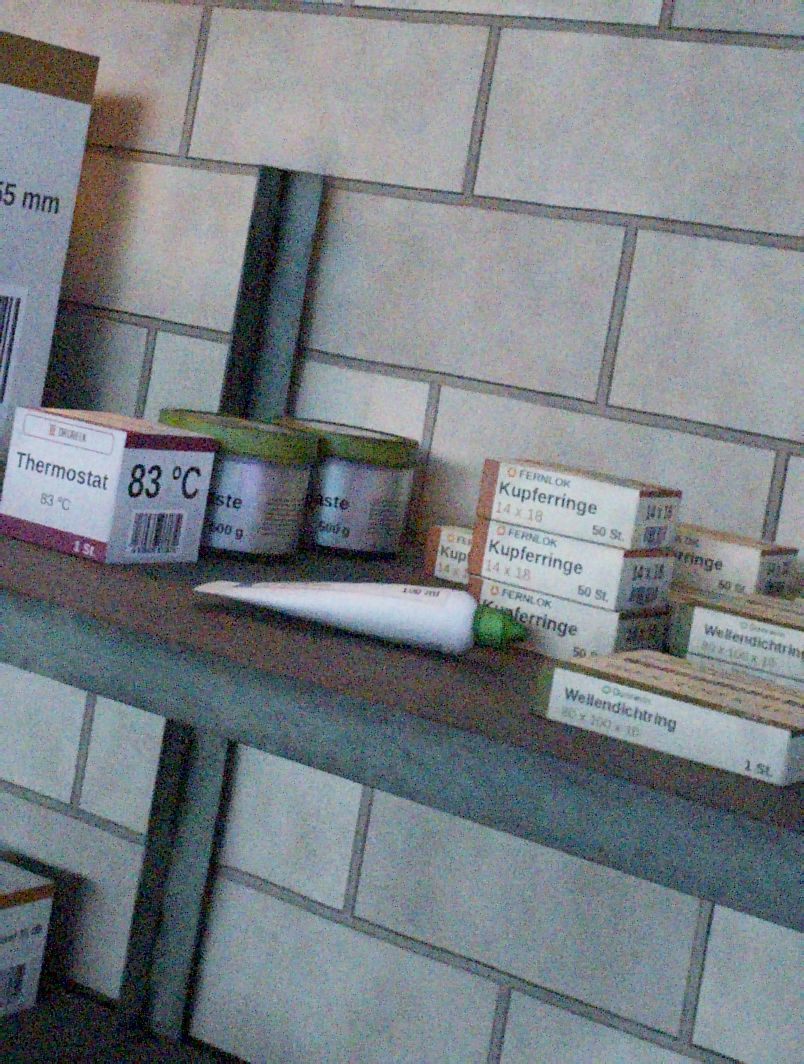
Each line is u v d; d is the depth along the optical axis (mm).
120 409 1594
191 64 1591
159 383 1575
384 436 1322
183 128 1589
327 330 1491
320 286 1499
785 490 1280
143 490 1101
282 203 1498
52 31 1679
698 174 1337
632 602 1020
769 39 1319
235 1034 1471
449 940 1381
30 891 1466
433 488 1426
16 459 1127
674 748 831
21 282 1485
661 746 835
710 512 1307
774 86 1313
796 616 993
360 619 978
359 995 1416
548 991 1335
